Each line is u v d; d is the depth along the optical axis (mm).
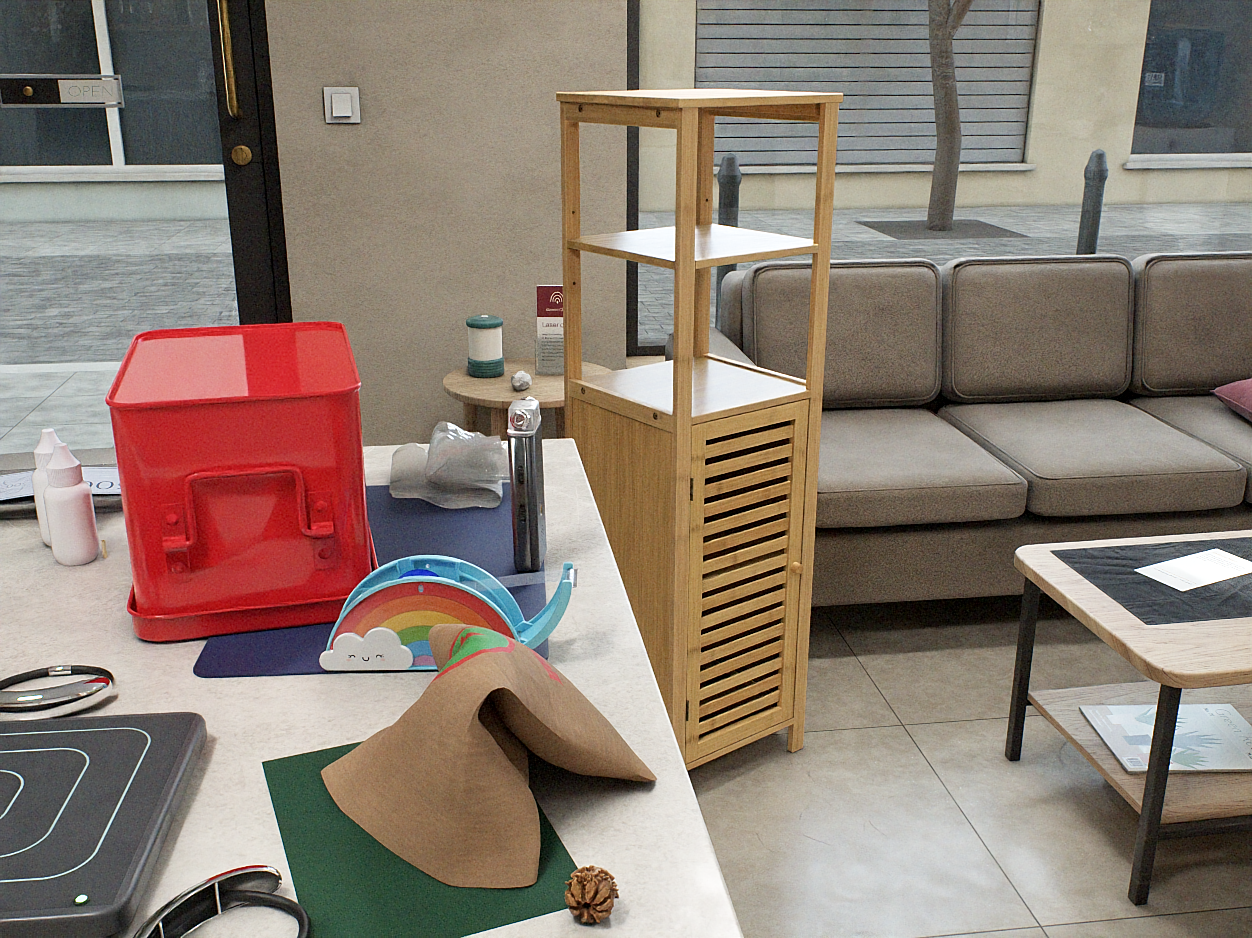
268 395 773
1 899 538
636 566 2130
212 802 637
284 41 2911
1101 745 2111
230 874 553
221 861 591
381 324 3154
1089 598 2023
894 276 2988
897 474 2610
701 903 562
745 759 2334
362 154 3016
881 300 2987
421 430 3258
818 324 2092
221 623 809
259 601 815
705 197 2257
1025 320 3034
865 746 2379
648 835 611
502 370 2996
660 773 663
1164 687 1827
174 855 595
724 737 2218
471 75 2993
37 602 867
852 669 2675
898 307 2993
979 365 3041
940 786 2251
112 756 646
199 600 804
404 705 731
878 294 2984
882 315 2990
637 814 627
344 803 630
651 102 1837
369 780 621
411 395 3224
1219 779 2014
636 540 2114
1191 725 2164
